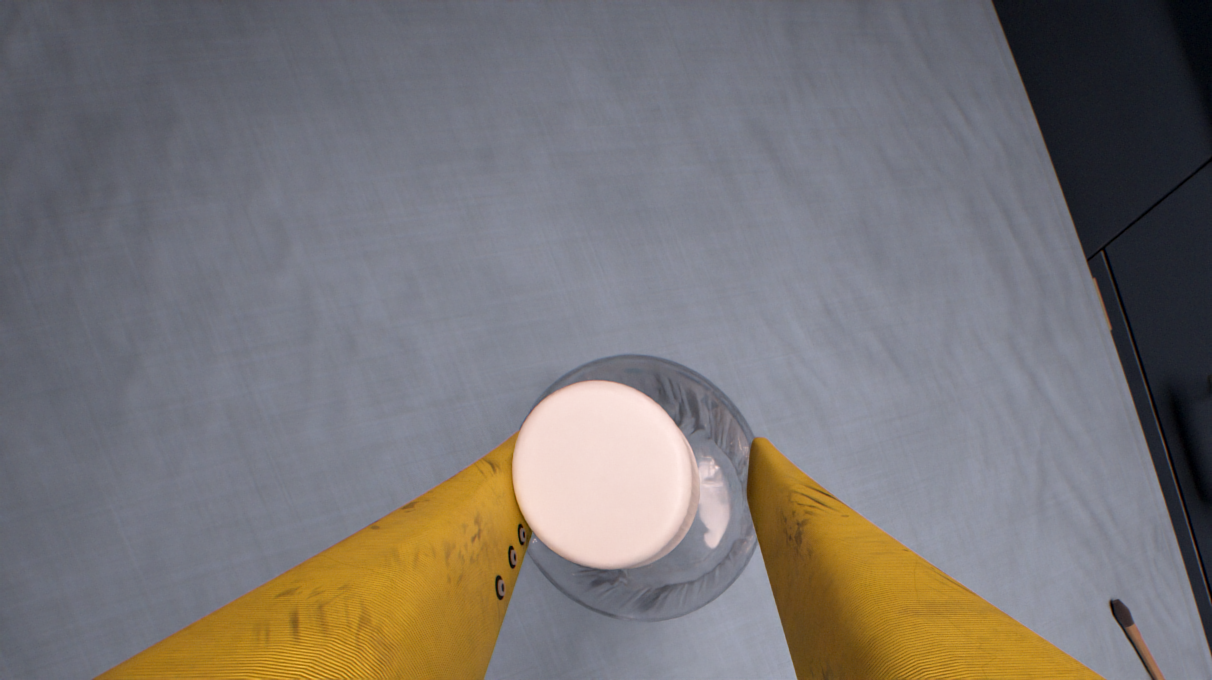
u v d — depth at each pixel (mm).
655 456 82
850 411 372
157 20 251
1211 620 589
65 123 239
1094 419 449
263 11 267
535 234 309
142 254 249
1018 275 428
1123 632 450
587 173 320
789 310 360
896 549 63
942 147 408
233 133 262
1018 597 414
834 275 372
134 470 246
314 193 274
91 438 241
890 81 395
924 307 396
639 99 332
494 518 76
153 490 249
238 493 260
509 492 84
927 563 61
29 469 233
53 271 237
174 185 254
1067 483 435
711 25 350
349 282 278
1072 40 498
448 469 291
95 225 243
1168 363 536
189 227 255
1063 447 436
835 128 378
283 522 266
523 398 304
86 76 242
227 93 261
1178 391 538
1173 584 473
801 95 370
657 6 338
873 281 383
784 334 358
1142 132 481
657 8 338
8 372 231
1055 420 434
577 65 320
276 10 269
